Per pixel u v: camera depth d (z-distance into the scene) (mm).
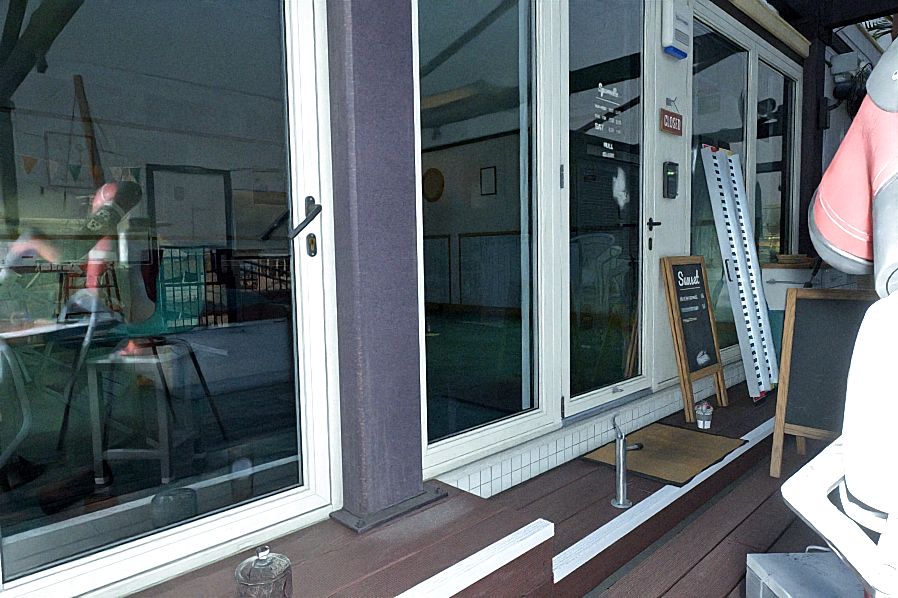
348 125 1553
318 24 1571
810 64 4564
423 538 1530
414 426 1747
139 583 1314
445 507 1715
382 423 1661
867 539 238
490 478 2112
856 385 259
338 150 1590
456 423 2564
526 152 2440
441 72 4763
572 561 1667
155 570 1337
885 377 252
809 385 2560
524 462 2249
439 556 1437
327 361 1638
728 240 3275
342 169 1582
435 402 2935
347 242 1589
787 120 4705
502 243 6906
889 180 296
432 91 5312
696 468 2327
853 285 4274
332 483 1665
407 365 1718
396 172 1659
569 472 2337
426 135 7736
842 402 2465
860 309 2472
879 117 324
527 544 1514
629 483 2227
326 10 1586
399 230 1675
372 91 1589
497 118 6841
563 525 1885
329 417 1651
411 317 1721
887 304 268
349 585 1325
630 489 2159
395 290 1674
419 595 1268
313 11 1569
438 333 5498
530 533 1540
